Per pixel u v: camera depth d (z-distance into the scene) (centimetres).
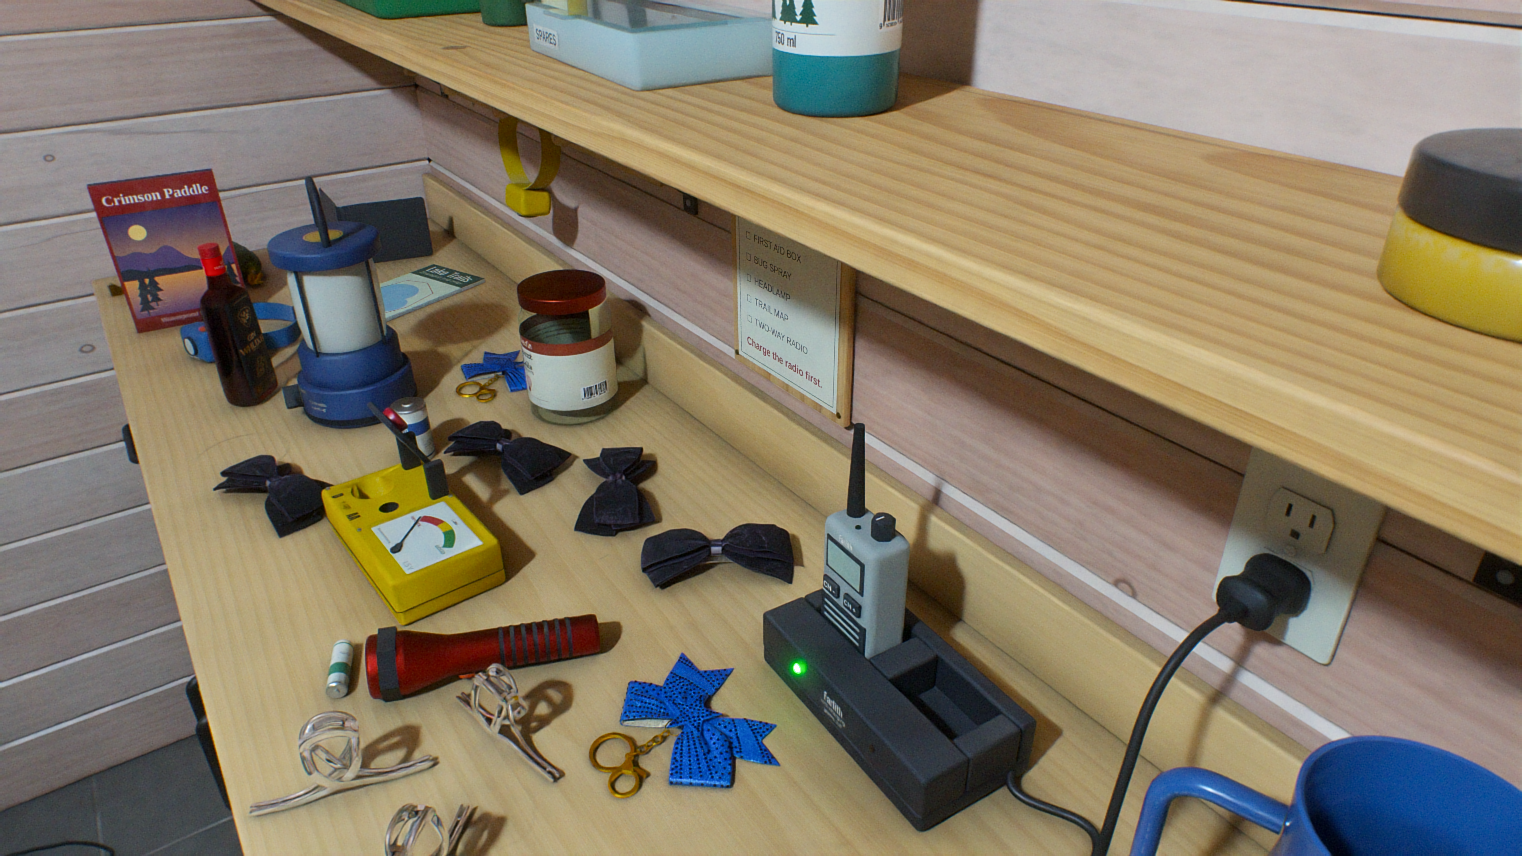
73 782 173.5
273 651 74.2
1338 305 30.5
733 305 92.9
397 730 67.2
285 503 87.3
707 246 96.0
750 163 46.0
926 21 64.0
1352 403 24.9
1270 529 53.0
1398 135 43.1
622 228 110.6
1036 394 65.5
